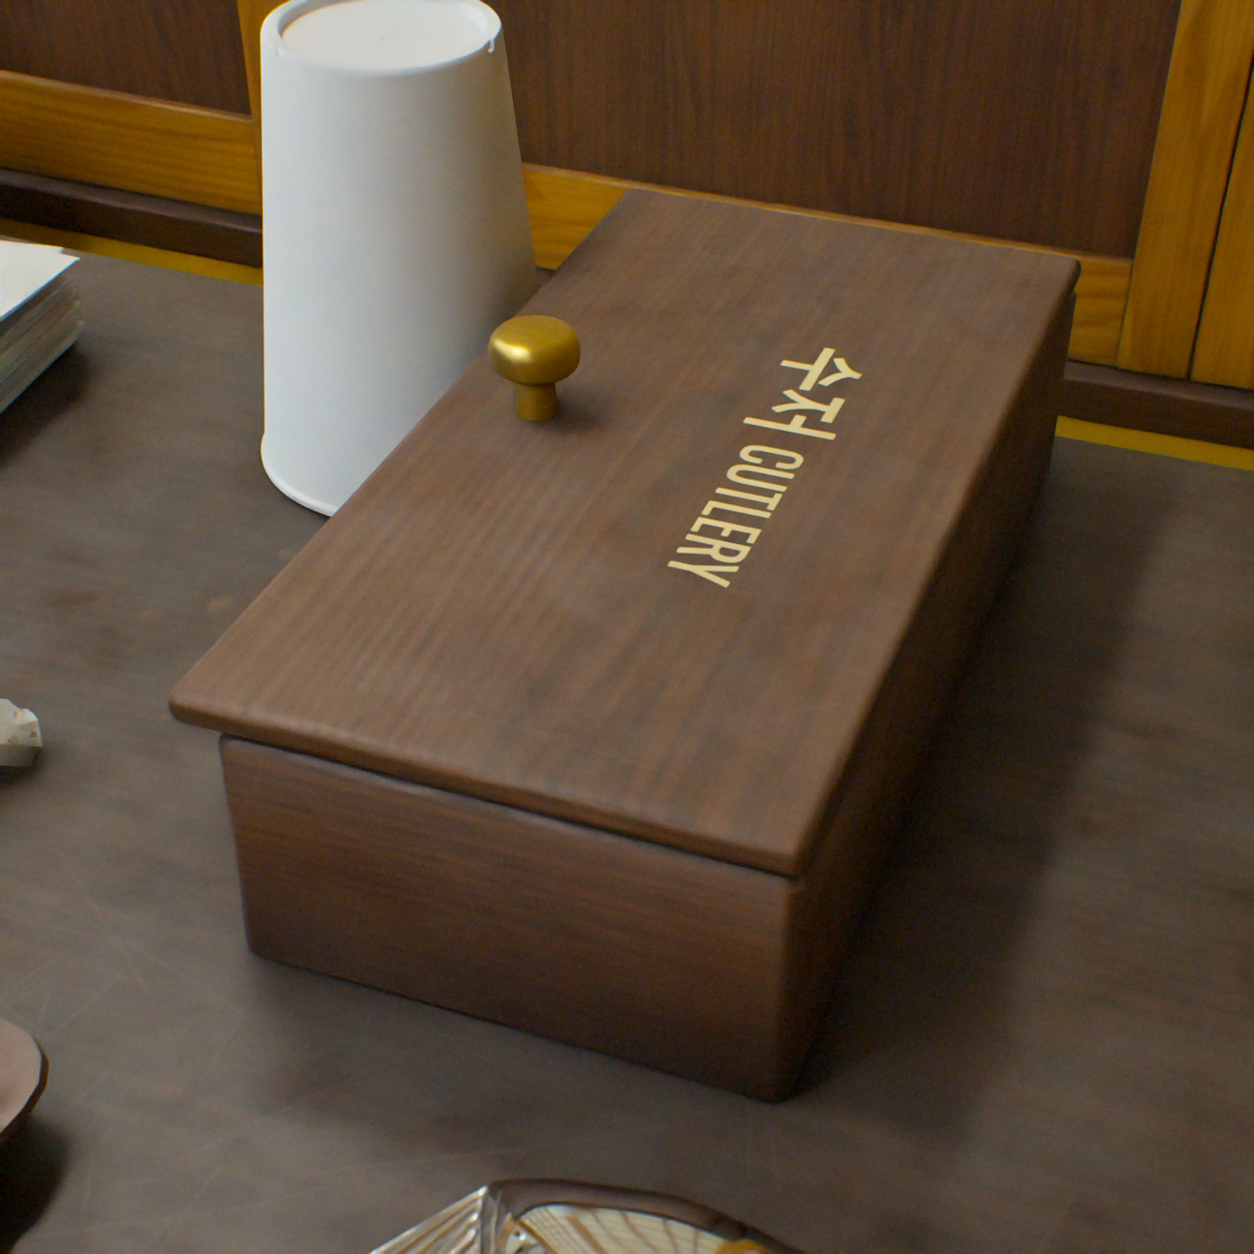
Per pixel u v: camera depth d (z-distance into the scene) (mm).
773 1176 412
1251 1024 446
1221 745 520
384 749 409
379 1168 414
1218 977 457
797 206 1301
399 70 530
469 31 559
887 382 525
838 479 488
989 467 500
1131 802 503
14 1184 412
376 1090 429
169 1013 447
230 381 665
